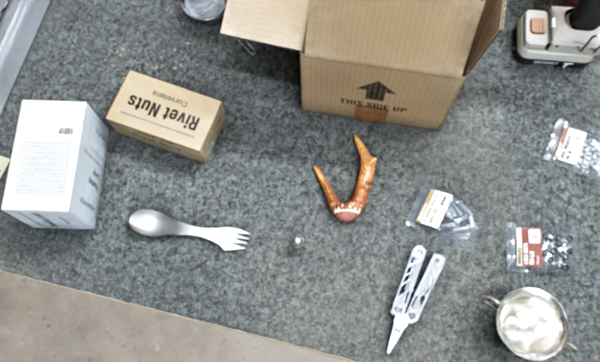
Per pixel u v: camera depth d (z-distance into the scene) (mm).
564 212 904
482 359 842
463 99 964
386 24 749
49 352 1631
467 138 943
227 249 891
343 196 917
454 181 922
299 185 924
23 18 1019
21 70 992
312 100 921
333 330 856
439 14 728
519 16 1008
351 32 764
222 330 1640
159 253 895
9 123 964
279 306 868
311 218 907
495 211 906
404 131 949
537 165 928
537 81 971
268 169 933
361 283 876
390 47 770
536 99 961
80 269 890
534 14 949
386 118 935
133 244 900
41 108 859
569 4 1014
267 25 801
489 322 857
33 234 907
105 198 923
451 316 860
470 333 853
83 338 1640
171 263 890
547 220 901
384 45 770
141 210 898
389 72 802
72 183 824
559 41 921
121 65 993
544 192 914
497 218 903
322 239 897
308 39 782
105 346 1633
